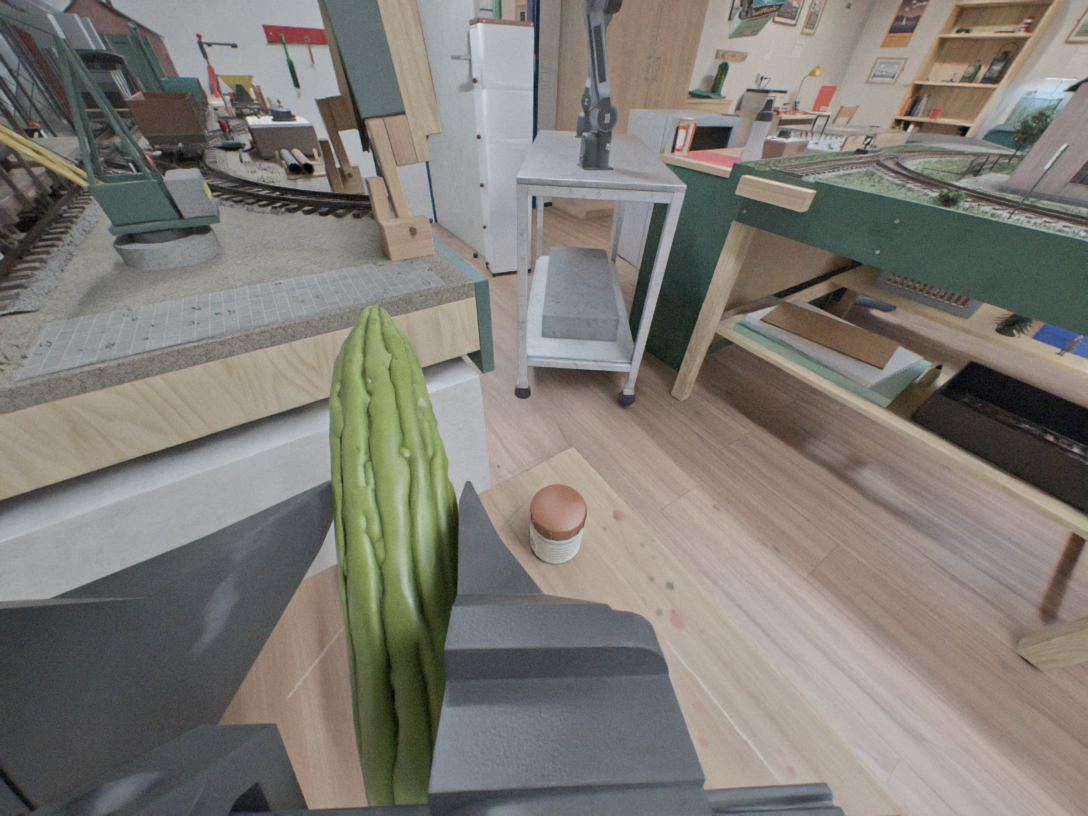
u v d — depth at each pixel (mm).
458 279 413
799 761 168
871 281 1721
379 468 108
